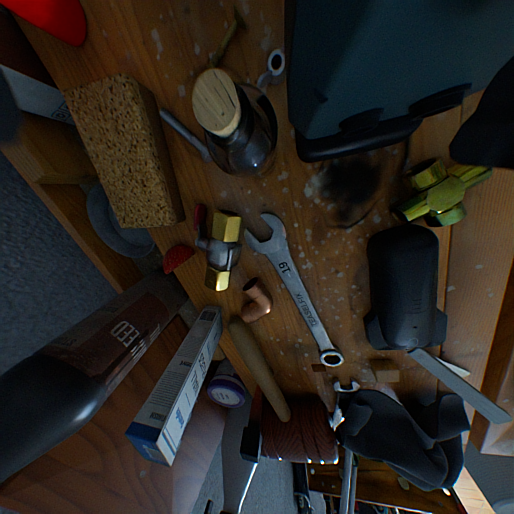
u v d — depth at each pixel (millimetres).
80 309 234
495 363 198
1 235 188
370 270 162
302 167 137
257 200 155
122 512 207
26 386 109
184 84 127
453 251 144
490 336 173
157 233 192
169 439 121
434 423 199
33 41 133
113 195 149
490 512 2168
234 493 256
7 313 178
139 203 148
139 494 224
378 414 250
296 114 83
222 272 164
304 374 258
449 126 111
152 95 130
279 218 153
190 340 175
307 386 270
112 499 201
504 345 182
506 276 145
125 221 159
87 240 226
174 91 130
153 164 132
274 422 256
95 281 259
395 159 124
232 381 302
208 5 107
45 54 135
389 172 128
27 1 96
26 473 155
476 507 2179
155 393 131
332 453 217
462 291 158
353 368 232
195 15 110
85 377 127
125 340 159
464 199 127
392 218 141
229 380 302
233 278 201
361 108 68
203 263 199
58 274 223
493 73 59
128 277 265
